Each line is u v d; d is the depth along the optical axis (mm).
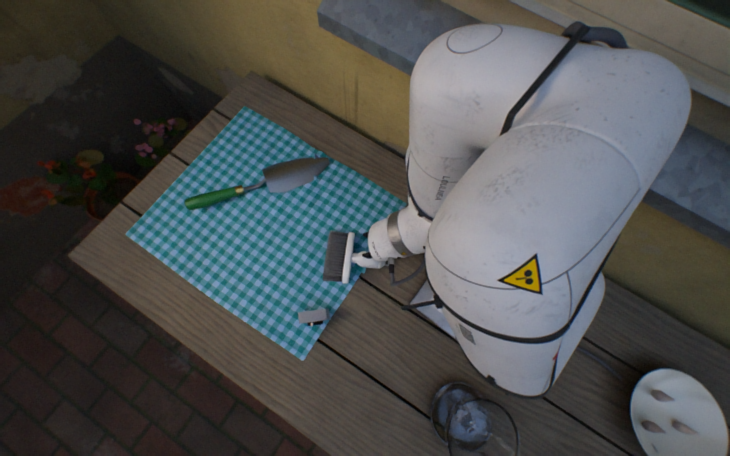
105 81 1129
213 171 594
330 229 569
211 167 597
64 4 920
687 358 530
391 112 561
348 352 507
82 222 1357
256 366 494
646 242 472
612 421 494
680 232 419
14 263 1203
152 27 859
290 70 637
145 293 521
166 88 1347
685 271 477
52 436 1129
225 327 510
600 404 501
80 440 1129
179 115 1490
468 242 116
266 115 640
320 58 546
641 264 523
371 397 489
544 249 105
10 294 1255
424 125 198
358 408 483
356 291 538
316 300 529
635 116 120
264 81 666
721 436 463
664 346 534
